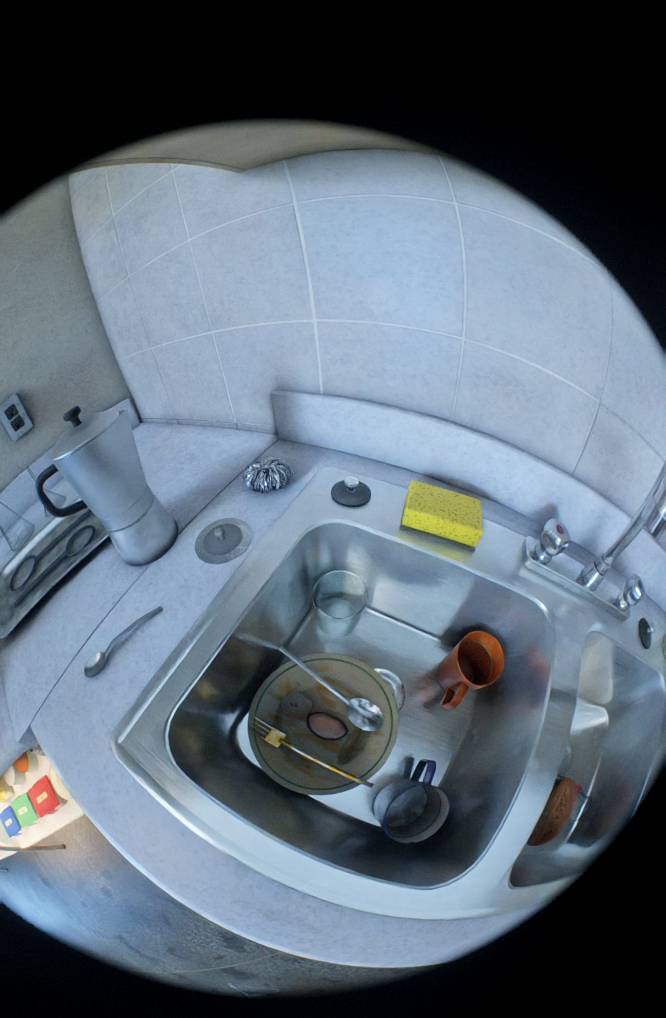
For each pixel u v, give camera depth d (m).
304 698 0.360
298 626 0.442
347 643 0.420
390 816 0.240
